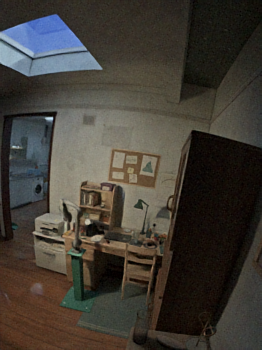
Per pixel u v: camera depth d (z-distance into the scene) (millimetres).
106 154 2351
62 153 2355
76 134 2264
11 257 2478
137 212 2600
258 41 737
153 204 2553
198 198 765
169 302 950
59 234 2332
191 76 1793
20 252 2680
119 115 2172
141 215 2612
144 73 1625
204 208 777
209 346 899
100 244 2076
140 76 1710
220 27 854
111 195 2520
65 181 2490
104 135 2266
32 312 1688
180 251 847
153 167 2384
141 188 2488
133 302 2281
